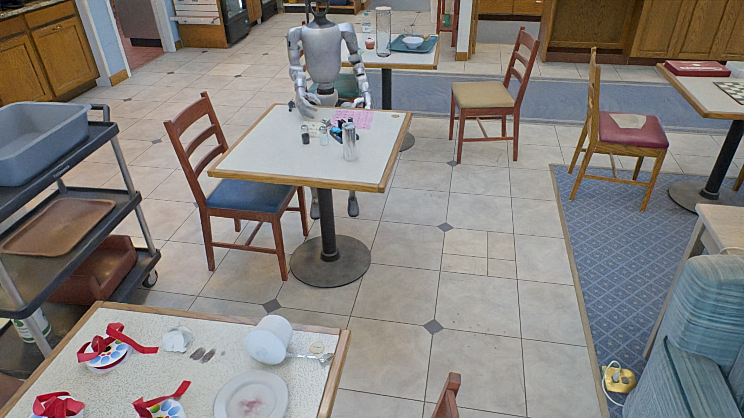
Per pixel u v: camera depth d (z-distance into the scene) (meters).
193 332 1.311
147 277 2.497
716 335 1.356
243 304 2.437
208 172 2.046
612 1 5.280
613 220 2.968
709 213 1.670
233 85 5.055
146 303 2.455
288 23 7.202
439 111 4.395
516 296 2.448
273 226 2.361
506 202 3.153
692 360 1.382
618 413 1.906
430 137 3.960
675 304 1.449
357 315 2.362
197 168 2.382
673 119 4.164
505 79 3.609
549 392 1.990
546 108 4.408
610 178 2.990
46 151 1.815
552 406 1.937
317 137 2.281
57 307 2.224
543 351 2.162
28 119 2.079
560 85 4.882
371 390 2.014
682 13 4.963
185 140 3.999
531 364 2.106
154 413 1.087
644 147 2.824
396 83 5.013
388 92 3.646
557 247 2.763
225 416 1.087
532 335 2.239
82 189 2.371
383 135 2.293
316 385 1.167
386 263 2.676
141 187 3.393
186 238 2.897
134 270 2.427
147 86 5.081
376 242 2.832
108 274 2.263
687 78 2.854
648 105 4.424
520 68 5.333
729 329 1.338
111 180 3.481
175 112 4.490
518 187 3.302
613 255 2.696
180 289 2.535
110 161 3.720
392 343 2.216
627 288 2.480
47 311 2.204
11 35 4.032
